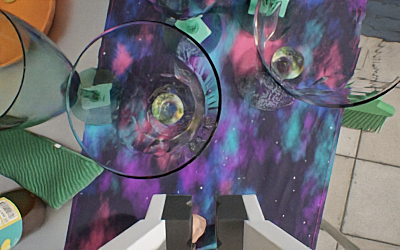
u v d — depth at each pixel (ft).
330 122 0.991
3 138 1.066
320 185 0.997
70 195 1.012
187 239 0.274
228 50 1.013
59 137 1.069
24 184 1.038
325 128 0.993
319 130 0.995
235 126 1.016
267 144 1.009
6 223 0.864
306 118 0.997
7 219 0.873
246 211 0.277
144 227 0.254
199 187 1.029
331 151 0.993
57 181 1.009
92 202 1.060
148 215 0.274
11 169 1.063
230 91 1.015
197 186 1.030
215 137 1.022
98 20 1.050
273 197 1.010
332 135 0.992
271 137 1.007
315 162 0.997
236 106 1.014
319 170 0.997
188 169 1.031
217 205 0.299
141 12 1.034
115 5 1.040
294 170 1.003
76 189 1.008
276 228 0.248
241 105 1.013
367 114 2.927
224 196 0.306
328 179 0.995
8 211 0.892
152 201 0.299
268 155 1.009
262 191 1.013
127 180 1.048
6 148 1.065
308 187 1.001
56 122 1.068
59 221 1.074
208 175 1.026
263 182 1.012
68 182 0.998
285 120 1.003
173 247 0.277
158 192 1.040
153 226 0.255
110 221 1.056
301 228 1.005
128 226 1.051
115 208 1.053
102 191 1.056
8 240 0.870
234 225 0.266
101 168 1.017
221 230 0.269
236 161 1.018
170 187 1.037
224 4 1.011
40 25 1.053
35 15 1.054
